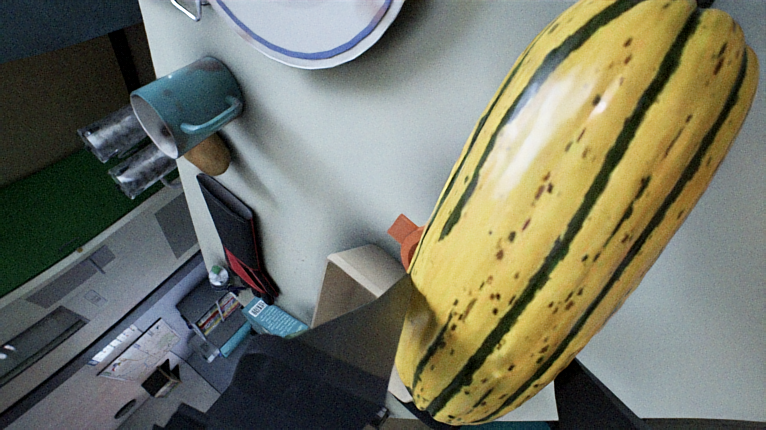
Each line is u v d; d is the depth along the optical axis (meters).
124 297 2.386
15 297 1.595
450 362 0.129
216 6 0.296
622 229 0.103
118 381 3.970
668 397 0.318
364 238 0.444
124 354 3.571
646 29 0.095
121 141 1.376
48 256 2.101
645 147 0.096
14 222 2.117
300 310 0.821
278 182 0.480
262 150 0.451
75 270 1.799
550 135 0.106
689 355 0.272
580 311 0.114
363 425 0.073
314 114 0.349
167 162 1.540
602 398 0.128
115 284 2.198
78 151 2.454
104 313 2.288
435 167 0.305
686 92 0.092
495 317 0.119
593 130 0.100
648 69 0.094
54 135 2.234
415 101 0.273
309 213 0.485
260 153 0.459
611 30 0.100
